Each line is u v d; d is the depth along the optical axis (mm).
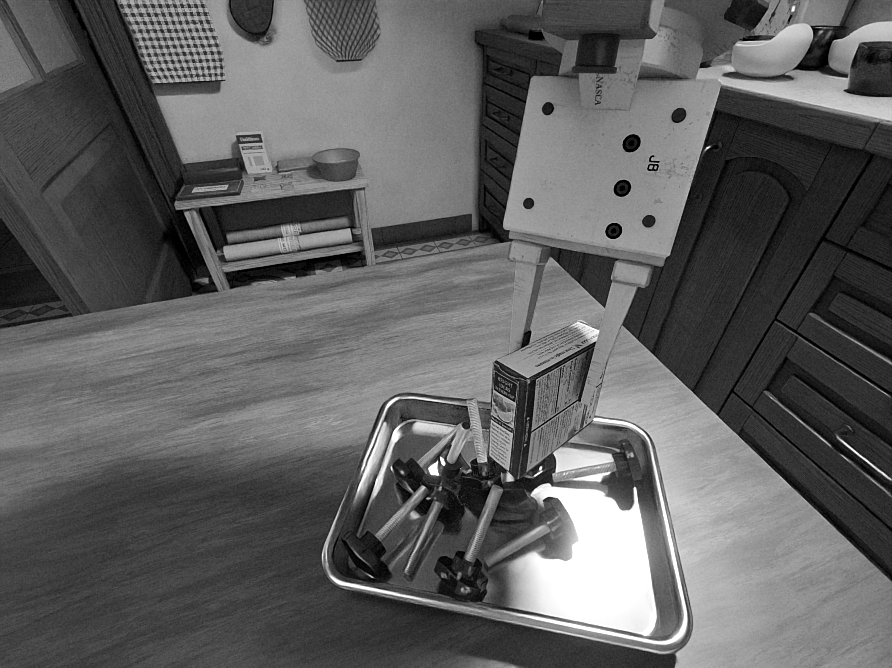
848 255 694
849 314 712
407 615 281
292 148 1854
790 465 867
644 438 354
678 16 187
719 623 276
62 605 288
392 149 1986
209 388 440
